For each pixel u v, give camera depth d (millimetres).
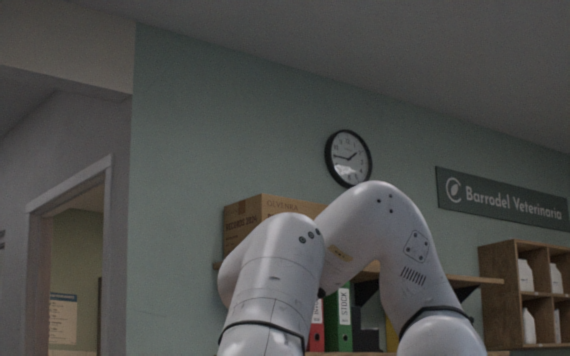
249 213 3148
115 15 3215
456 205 4300
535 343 4089
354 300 3663
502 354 3812
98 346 6237
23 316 3830
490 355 3749
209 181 3313
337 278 919
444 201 4241
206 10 3204
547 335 4222
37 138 4088
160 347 2970
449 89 4096
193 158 3290
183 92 3341
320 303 3155
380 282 909
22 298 3878
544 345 4099
